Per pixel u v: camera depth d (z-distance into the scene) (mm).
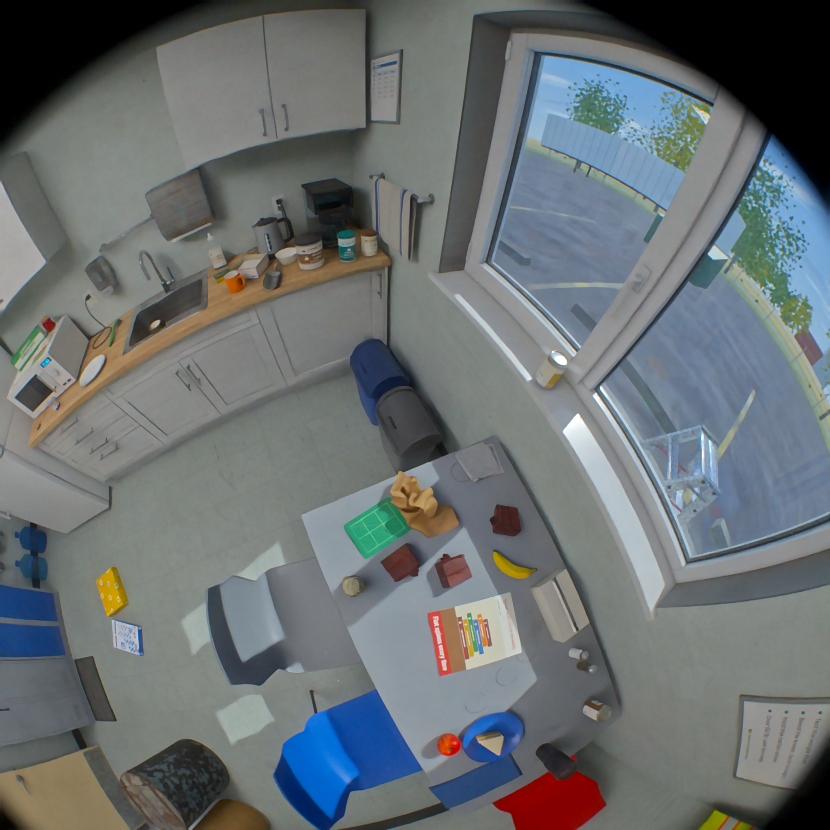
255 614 1018
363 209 1235
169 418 1515
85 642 1237
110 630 1318
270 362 1569
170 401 1412
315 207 1000
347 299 1410
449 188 648
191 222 885
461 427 1435
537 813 610
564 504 893
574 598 790
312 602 1113
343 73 357
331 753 861
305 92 414
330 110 538
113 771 791
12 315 515
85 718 893
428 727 707
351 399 1977
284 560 1595
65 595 1342
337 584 870
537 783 771
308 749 814
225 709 1239
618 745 742
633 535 645
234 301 1104
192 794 675
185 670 1303
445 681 766
